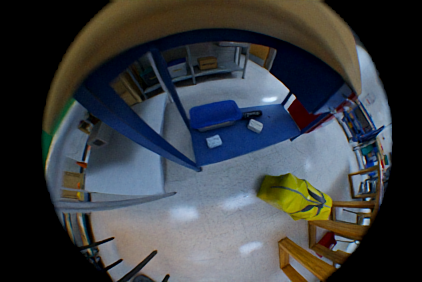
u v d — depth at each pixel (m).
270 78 1.546
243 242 0.496
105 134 0.647
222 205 0.667
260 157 0.837
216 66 1.264
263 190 0.599
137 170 0.570
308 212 0.340
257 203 0.657
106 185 0.473
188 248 0.468
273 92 1.298
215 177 0.773
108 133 0.700
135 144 0.671
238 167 0.805
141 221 0.543
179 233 0.538
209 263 0.388
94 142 0.534
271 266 0.294
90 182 0.438
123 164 0.585
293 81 0.323
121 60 0.072
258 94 1.245
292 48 0.216
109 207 0.131
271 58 1.439
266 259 0.361
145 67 1.056
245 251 0.445
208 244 0.498
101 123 0.581
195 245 0.489
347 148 0.782
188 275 0.283
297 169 0.756
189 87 1.344
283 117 0.802
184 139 0.933
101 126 0.582
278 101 1.196
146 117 0.804
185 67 1.398
